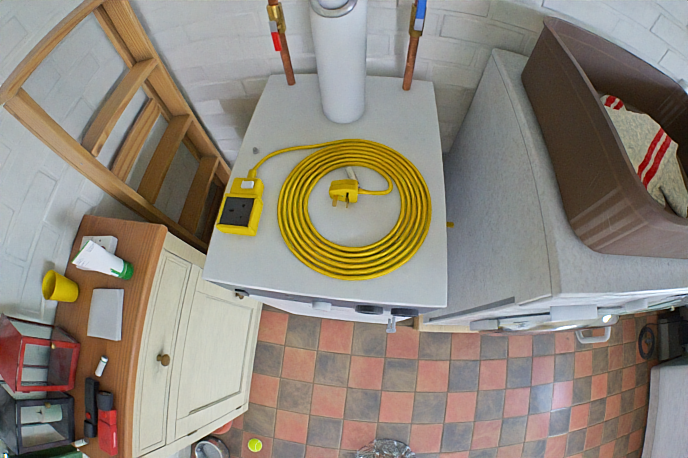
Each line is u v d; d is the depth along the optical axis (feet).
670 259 0.953
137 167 2.449
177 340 1.918
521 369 3.568
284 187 1.724
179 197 3.294
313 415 3.515
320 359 3.851
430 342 3.876
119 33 1.536
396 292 1.466
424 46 1.916
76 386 1.204
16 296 1.064
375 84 2.114
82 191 1.745
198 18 1.740
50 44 0.823
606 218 0.832
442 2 1.517
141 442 1.274
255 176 1.741
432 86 2.097
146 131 2.280
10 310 0.991
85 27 1.305
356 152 1.810
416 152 1.822
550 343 3.674
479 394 3.485
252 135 1.944
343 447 3.290
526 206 1.338
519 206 1.417
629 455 2.380
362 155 1.793
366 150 1.819
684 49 0.882
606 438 2.713
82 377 1.238
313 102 2.050
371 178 1.751
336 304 1.774
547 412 3.197
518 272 1.363
